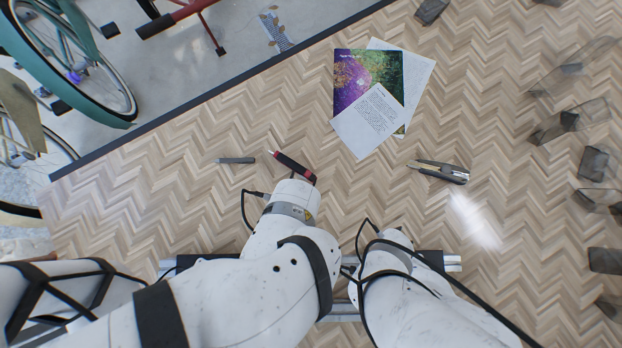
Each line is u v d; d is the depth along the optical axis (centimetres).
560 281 59.6
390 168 64.7
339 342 57.1
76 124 149.3
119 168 64.6
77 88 101.4
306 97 68.3
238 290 15.7
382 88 68.7
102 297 28.4
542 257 60.6
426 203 63.0
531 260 60.5
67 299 19.6
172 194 63.4
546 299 58.9
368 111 67.4
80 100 101.1
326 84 69.1
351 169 64.6
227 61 157.2
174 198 63.2
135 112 140.2
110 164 64.8
